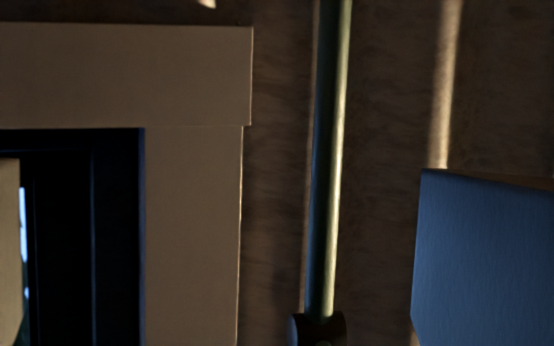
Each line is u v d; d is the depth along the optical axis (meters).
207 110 0.686
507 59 0.752
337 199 0.625
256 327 0.767
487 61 0.752
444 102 0.736
